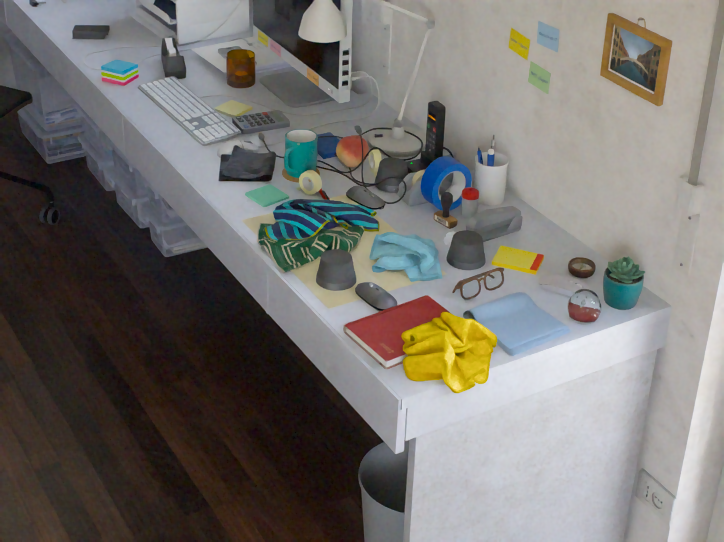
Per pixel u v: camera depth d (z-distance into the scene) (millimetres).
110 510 3114
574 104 2720
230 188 2968
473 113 3075
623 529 2868
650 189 2564
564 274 2681
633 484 2843
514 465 2541
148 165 3224
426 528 2479
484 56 2978
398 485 2972
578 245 2793
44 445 3322
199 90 3472
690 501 2757
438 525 2495
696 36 2353
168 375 3615
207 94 3450
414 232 2816
